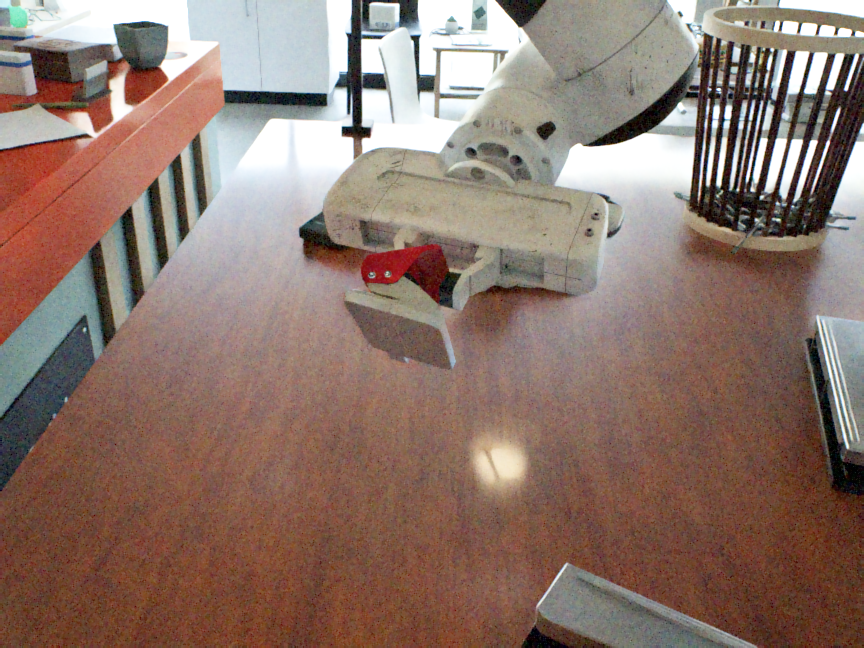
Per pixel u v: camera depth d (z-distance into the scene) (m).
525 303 1.059
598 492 0.747
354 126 1.677
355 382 0.889
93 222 1.416
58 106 1.566
